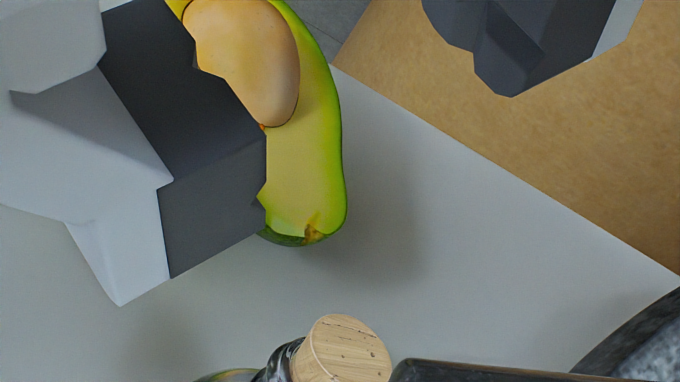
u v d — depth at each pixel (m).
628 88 0.915
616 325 0.392
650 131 0.931
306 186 0.306
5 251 0.266
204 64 0.312
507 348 0.347
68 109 0.061
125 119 0.071
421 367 0.220
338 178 0.316
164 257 0.079
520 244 0.398
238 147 0.073
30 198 0.061
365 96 0.418
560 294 0.387
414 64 1.052
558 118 0.955
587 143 0.956
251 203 0.082
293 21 0.354
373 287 0.334
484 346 0.341
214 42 0.311
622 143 0.945
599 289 0.404
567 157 0.970
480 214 0.398
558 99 0.948
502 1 0.092
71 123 0.060
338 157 0.323
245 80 0.309
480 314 0.353
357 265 0.337
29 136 0.056
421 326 0.332
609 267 0.420
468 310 0.351
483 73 0.101
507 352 0.345
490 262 0.378
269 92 0.311
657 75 0.900
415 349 0.322
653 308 0.315
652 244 1.022
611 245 0.434
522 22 0.091
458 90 1.010
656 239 1.017
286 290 0.311
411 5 1.068
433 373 0.219
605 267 0.419
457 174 0.411
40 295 0.262
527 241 0.402
